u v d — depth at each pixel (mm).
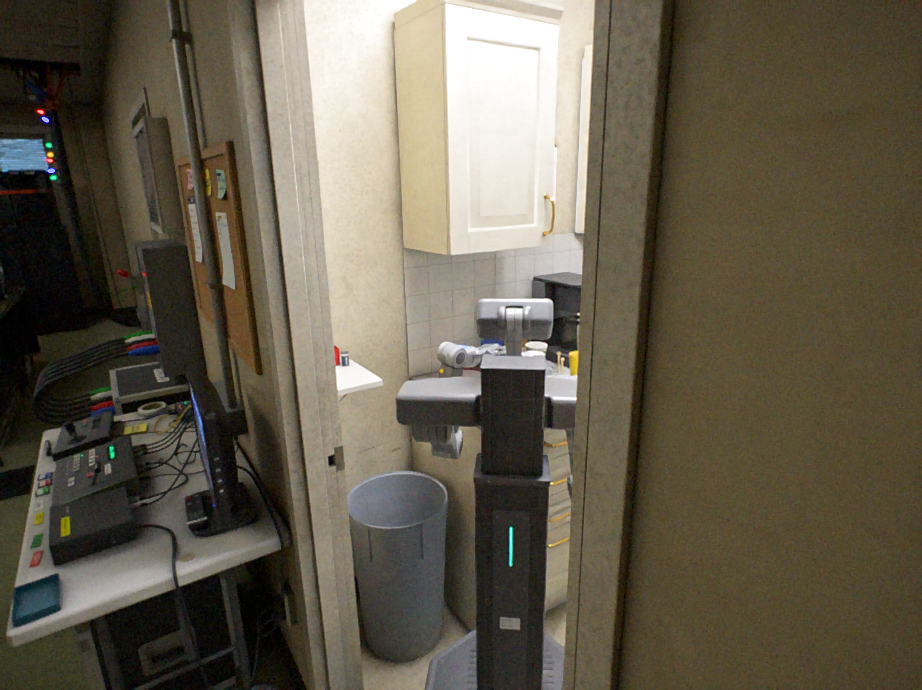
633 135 349
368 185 1858
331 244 1832
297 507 1380
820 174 275
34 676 1893
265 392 1476
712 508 361
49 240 6278
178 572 1315
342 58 1715
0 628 2105
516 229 1846
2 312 3932
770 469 323
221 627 1777
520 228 1855
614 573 434
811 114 274
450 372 1551
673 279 356
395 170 1901
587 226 395
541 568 1191
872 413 274
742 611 356
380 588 1825
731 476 346
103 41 3963
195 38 1451
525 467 1142
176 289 2298
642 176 349
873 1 245
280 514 1592
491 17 1612
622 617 449
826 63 265
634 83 342
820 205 277
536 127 1805
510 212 1817
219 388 1986
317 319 1296
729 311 328
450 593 2144
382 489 2067
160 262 2242
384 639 1901
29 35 3754
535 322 1230
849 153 263
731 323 328
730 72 303
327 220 1805
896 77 243
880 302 263
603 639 459
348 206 1835
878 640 290
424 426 1351
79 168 7030
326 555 1442
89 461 1754
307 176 1208
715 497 358
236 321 1592
